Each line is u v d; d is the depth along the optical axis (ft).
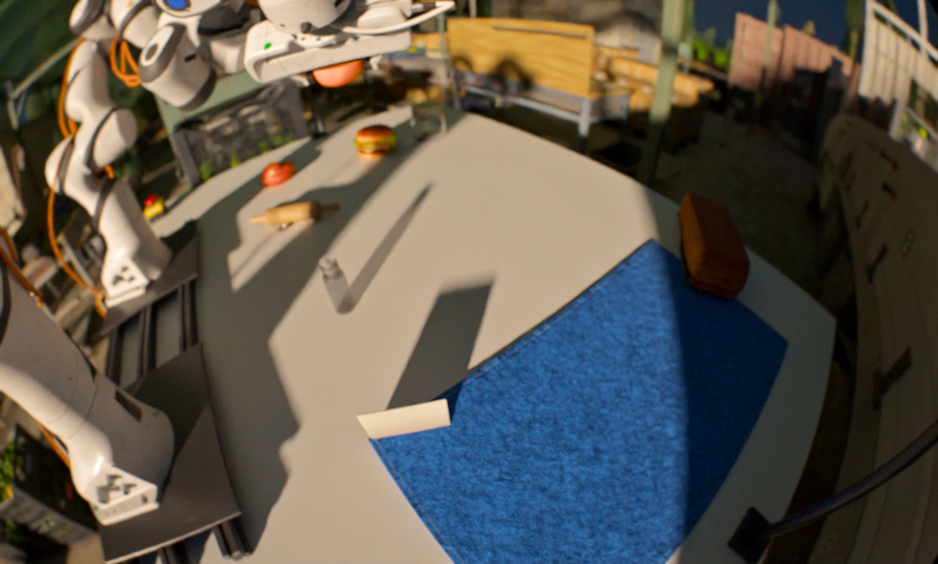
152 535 0.720
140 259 1.737
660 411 1.219
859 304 1.578
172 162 14.091
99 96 1.110
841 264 2.791
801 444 0.930
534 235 2.128
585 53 5.191
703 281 1.596
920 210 0.658
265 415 1.310
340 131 3.934
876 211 1.590
